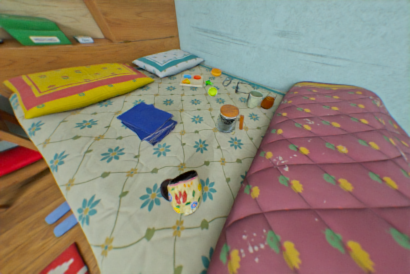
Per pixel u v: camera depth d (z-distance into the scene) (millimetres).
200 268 250
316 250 190
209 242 277
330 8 552
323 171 275
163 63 802
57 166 378
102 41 778
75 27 730
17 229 634
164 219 295
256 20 713
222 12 794
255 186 268
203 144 466
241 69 942
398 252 185
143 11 821
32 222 649
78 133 447
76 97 507
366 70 595
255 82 909
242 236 207
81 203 316
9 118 685
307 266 180
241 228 215
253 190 262
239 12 740
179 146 451
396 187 251
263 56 797
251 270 179
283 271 177
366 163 286
